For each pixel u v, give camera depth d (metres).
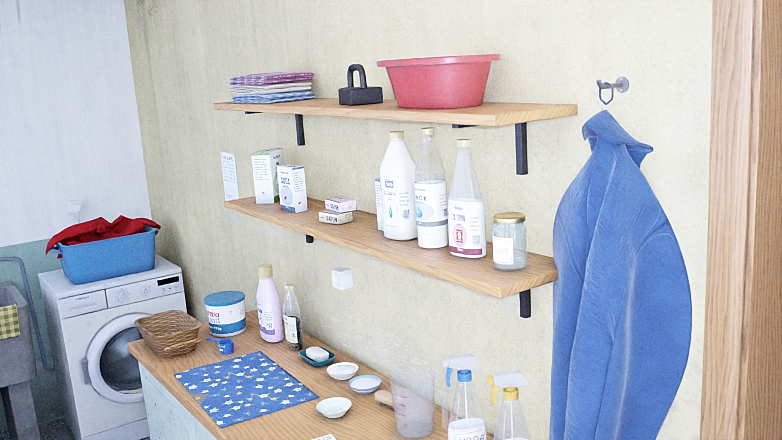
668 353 1.452
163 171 3.874
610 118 1.411
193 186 3.535
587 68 1.502
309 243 2.646
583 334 1.433
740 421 1.349
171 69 3.510
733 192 1.271
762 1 1.184
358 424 2.034
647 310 1.456
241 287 3.253
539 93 1.622
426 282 2.098
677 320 1.426
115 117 4.011
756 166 1.242
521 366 1.828
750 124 1.233
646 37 1.376
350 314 2.491
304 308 2.772
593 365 1.431
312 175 2.539
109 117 3.993
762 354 1.344
